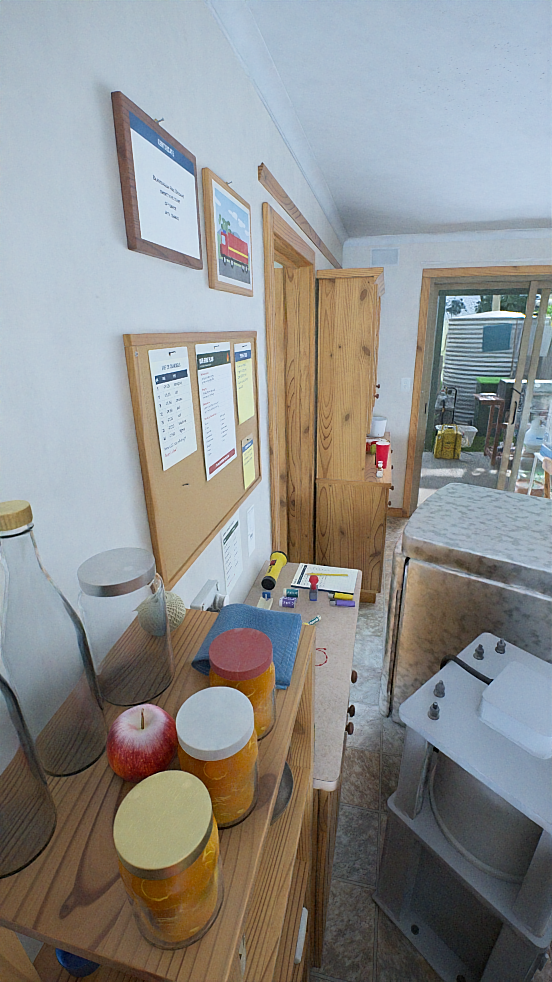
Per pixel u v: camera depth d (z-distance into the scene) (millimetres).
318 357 2358
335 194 2258
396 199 2356
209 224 893
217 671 442
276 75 1155
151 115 671
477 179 2031
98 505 617
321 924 1025
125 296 645
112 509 651
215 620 642
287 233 1534
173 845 281
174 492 830
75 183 523
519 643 1472
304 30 982
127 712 433
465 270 3275
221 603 1024
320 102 1317
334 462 2552
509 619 1468
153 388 724
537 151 1690
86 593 473
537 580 1387
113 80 573
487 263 3238
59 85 482
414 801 1082
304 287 2127
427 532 1637
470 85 1219
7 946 411
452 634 1615
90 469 595
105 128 567
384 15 932
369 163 1829
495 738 942
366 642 2480
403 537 1644
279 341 2209
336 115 1402
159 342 724
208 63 853
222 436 1053
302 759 728
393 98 1296
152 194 664
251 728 374
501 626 1492
